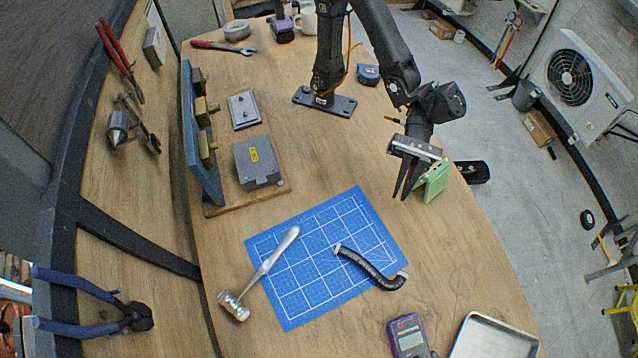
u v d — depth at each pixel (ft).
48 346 0.459
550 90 4.705
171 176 2.244
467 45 8.038
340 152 2.258
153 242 1.465
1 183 0.583
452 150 5.732
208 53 3.158
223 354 1.504
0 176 0.561
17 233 0.825
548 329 3.453
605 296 3.394
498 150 5.682
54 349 0.459
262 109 2.476
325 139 2.334
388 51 1.449
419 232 1.873
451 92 1.368
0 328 2.826
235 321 1.622
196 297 1.868
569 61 3.968
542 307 3.722
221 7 3.669
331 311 1.638
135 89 1.708
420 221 1.915
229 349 1.523
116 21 1.508
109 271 0.973
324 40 1.821
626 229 3.617
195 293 1.882
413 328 1.452
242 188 2.064
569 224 4.512
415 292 1.657
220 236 1.935
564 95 4.228
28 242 0.917
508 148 5.701
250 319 1.629
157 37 2.243
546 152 5.590
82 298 0.728
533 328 1.376
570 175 5.175
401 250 1.816
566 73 3.939
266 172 1.940
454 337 1.463
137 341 0.947
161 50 2.355
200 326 1.706
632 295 3.094
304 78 2.759
